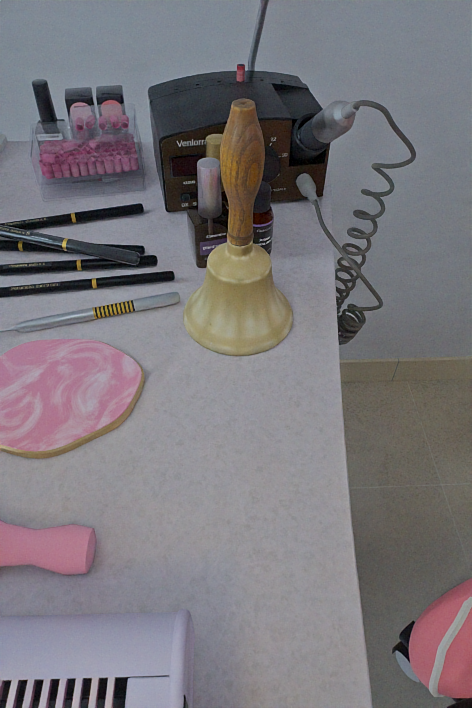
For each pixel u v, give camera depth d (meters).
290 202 0.511
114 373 0.357
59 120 0.560
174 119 0.452
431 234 1.041
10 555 0.263
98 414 0.335
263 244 0.434
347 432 1.253
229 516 0.298
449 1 0.749
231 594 0.271
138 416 0.343
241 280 0.353
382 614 0.986
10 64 0.784
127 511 0.300
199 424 0.340
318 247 0.465
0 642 0.178
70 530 0.269
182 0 0.734
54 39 0.762
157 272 0.424
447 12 0.759
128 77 0.804
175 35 0.765
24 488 0.309
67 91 0.524
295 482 0.313
